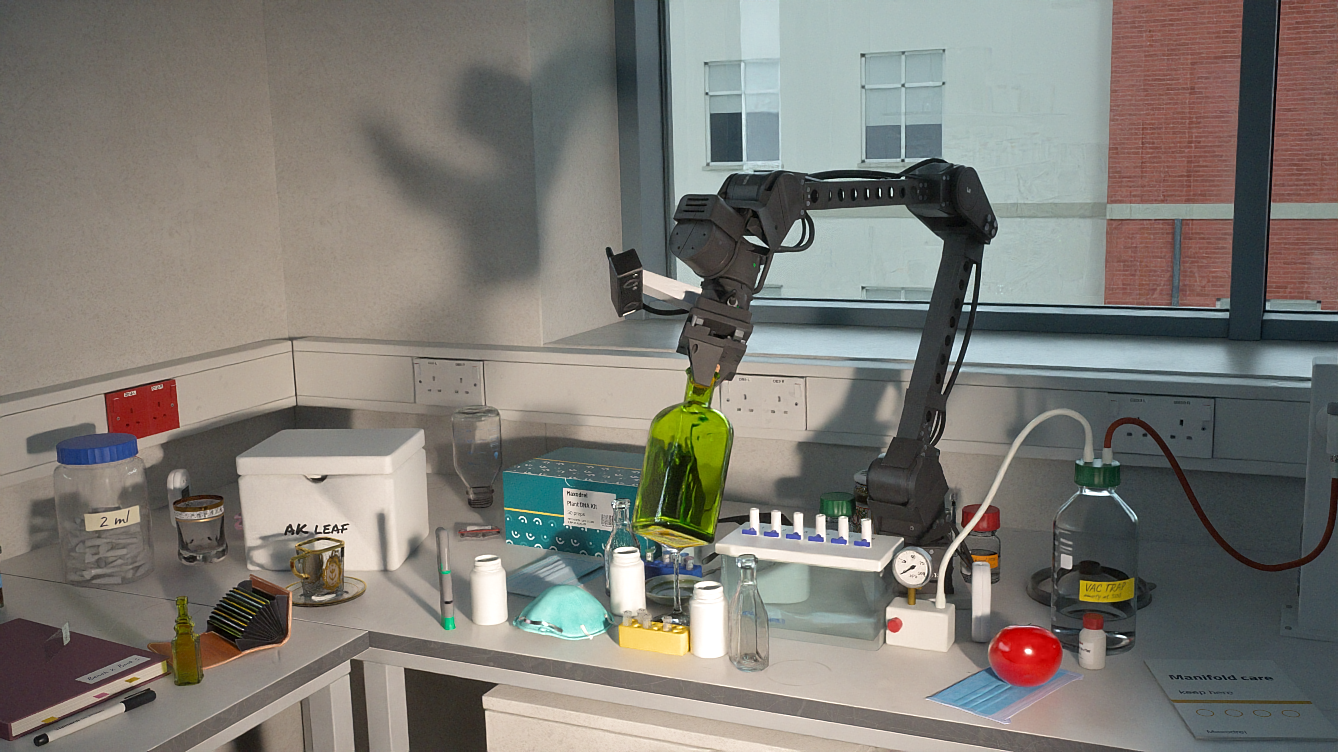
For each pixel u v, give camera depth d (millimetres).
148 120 2368
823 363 2205
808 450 2289
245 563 2090
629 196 2721
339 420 2705
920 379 1827
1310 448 1643
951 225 1881
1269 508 1995
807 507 2307
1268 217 2334
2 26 2095
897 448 1802
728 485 2364
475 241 2498
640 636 1687
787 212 1499
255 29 2596
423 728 2726
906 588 1812
